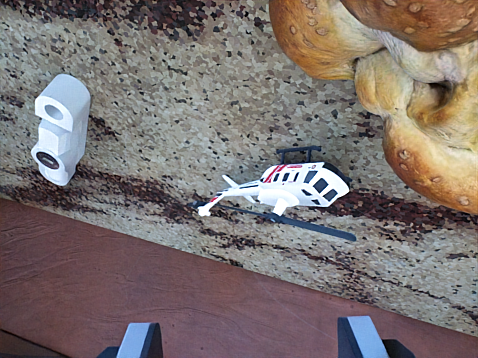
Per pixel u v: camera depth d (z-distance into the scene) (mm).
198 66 231
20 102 313
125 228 391
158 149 293
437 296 295
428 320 319
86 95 276
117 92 268
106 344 342
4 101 320
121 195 353
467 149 148
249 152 263
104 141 309
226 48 217
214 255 366
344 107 216
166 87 250
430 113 138
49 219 425
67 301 369
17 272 392
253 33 205
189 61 231
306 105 223
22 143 352
